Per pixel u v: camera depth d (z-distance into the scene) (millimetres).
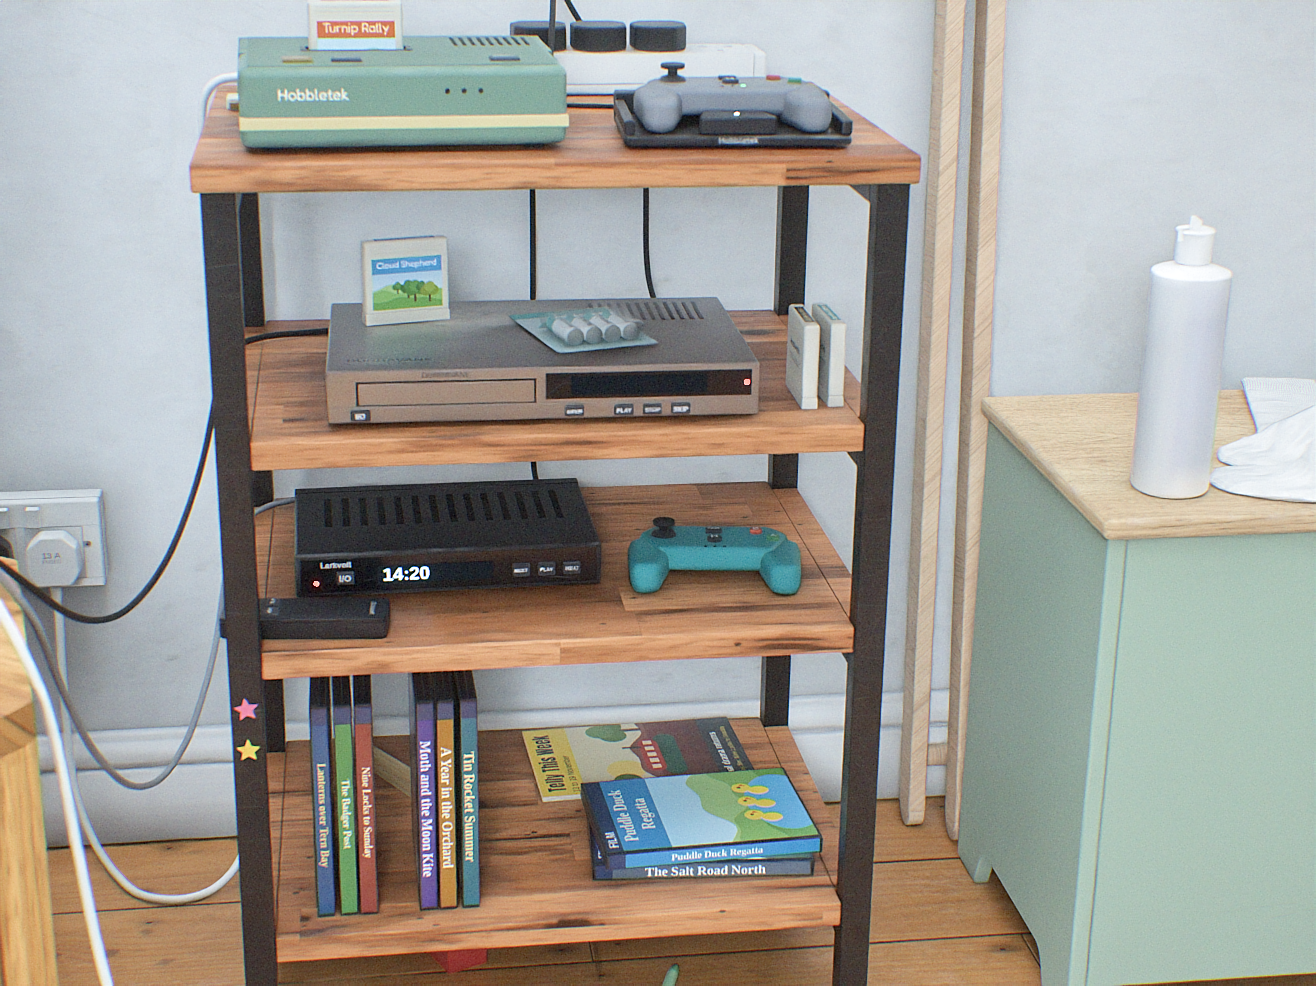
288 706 2069
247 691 1598
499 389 1572
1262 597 1667
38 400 1933
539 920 1705
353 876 1698
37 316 1907
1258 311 2081
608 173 1500
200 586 2015
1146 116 1997
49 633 2009
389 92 1485
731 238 1977
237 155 1485
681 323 1699
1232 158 2024
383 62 1499
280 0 1846
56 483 1961
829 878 1777
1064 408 1891
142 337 1927
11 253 1885
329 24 1552
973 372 1970
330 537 1711
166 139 1872
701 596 1714
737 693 2137
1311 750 1721
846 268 2004
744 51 1791
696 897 1743
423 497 1807
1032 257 2027
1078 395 1931
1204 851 1739
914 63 1947
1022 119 1980
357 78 1478
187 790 2066
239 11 1844
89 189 1876
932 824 2141
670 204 1958
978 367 1968
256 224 1822
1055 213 2016
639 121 1567
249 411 1611
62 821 2058
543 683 2102
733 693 2136
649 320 1707
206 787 2068
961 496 2020
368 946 1688
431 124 1497
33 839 1258
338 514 1763
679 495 1951
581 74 1766
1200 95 1998
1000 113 1912
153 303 1918
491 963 1881
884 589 1648
